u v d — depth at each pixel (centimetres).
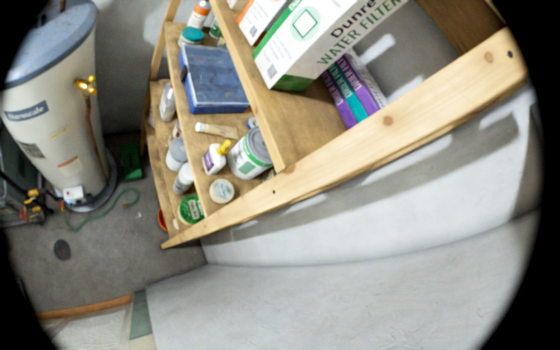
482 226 28.9
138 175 151.8
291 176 25.6
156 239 150.9
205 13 64.5
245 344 31.9
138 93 131.2
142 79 120.9
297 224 75.2
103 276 114.1
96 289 106.3
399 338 18.6
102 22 67.0
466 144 31.1
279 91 32.2
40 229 92.7
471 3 8.4
